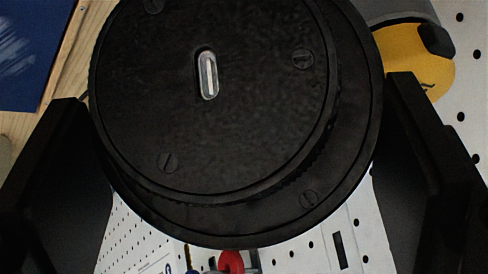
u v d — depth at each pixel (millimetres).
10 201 77
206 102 86
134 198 108
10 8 464
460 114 257
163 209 106
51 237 85
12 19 480
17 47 524
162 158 86
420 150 81
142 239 651
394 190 97
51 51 548
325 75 83
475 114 249
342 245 331
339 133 102
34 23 496
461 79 257
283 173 83
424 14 205
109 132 88
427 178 75
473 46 250
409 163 85
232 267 397
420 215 79
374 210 310
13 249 79
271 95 84
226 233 104
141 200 108
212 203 84
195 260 517
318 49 83
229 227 104
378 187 112
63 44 548
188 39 87
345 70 103
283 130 83
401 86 97
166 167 87
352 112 102
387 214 104
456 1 259
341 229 333
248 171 84
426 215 77
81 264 98
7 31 495
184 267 539
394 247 99
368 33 102
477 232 66
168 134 86
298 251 373
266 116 84
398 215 94
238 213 104
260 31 85
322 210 101
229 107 85
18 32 502
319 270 351
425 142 81
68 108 103
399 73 101
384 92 100
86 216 103
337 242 335
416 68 197
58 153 91
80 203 101
